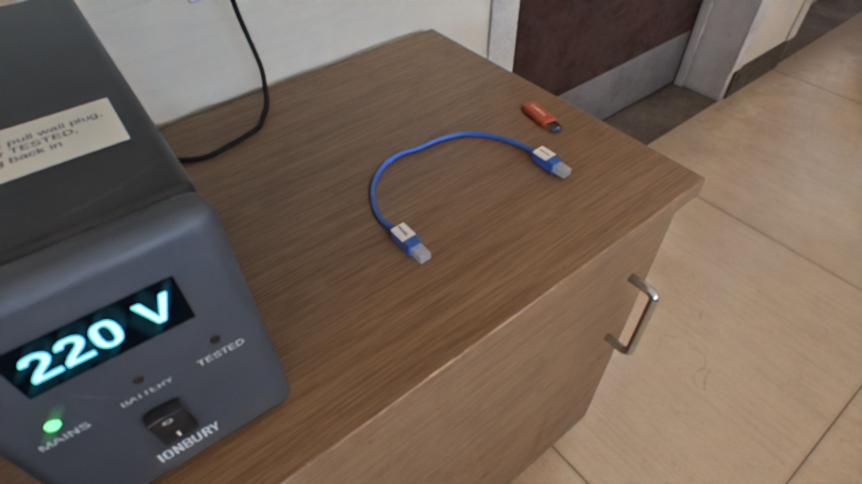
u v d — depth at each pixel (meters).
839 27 2.062
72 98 0.302
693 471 0.908
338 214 0.500
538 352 0.540
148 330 0.250
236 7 0.569
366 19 0.713
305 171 0.546
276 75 0.676
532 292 0.431
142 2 0.536
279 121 0.611
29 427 0.242
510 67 0.949
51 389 0.237
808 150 1.524
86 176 0.252
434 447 0.505
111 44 0.540
